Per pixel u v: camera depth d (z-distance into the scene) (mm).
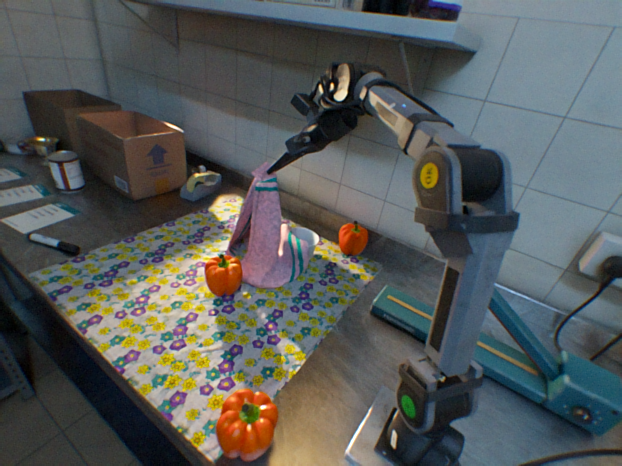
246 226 802
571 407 540
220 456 440
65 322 592
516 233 742
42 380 1368
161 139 980
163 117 1332
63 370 1212
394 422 451
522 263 759
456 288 332
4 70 1185
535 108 637
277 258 838
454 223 307
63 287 657
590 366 565
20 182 998
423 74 721
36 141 1108
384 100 431
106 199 983
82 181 1003
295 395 531
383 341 656
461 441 410
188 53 1114
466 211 387
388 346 647
